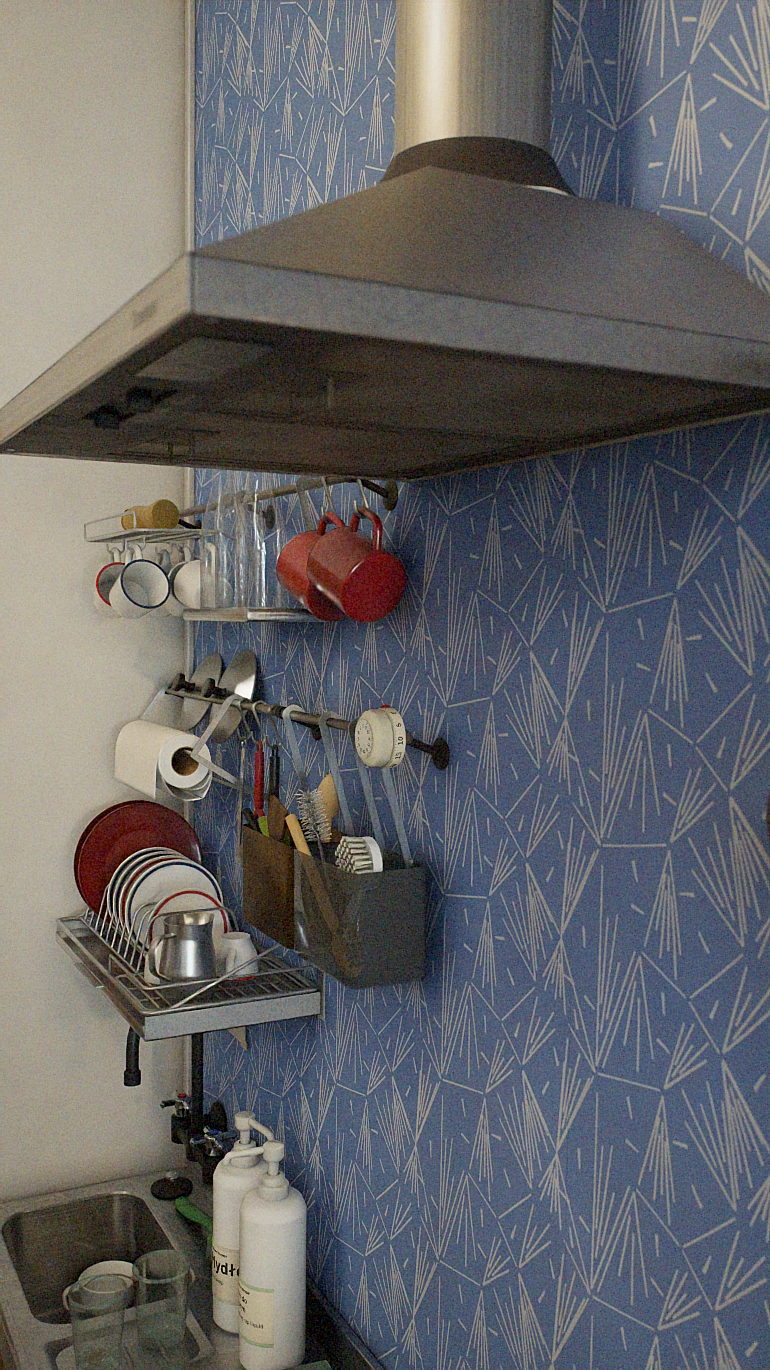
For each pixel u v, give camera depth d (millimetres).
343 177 1458
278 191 1640
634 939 992
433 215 747
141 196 1936
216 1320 1582
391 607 1322
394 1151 1383
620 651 1002
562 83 1060
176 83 1951
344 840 1246
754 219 859
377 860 1231
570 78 1049
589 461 1035
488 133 909
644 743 976
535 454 1098
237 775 1823
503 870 1167
